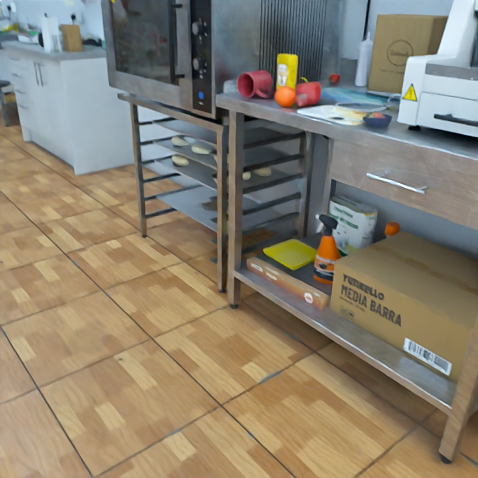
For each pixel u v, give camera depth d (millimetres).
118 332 1977
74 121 3525
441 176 1173
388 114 1472
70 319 2053
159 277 2364
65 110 3489
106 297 2205
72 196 3300
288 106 1554
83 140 3618
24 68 3958
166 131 3462
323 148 2359
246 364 1812
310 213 2550
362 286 1630
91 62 3450
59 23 4411
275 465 1424
